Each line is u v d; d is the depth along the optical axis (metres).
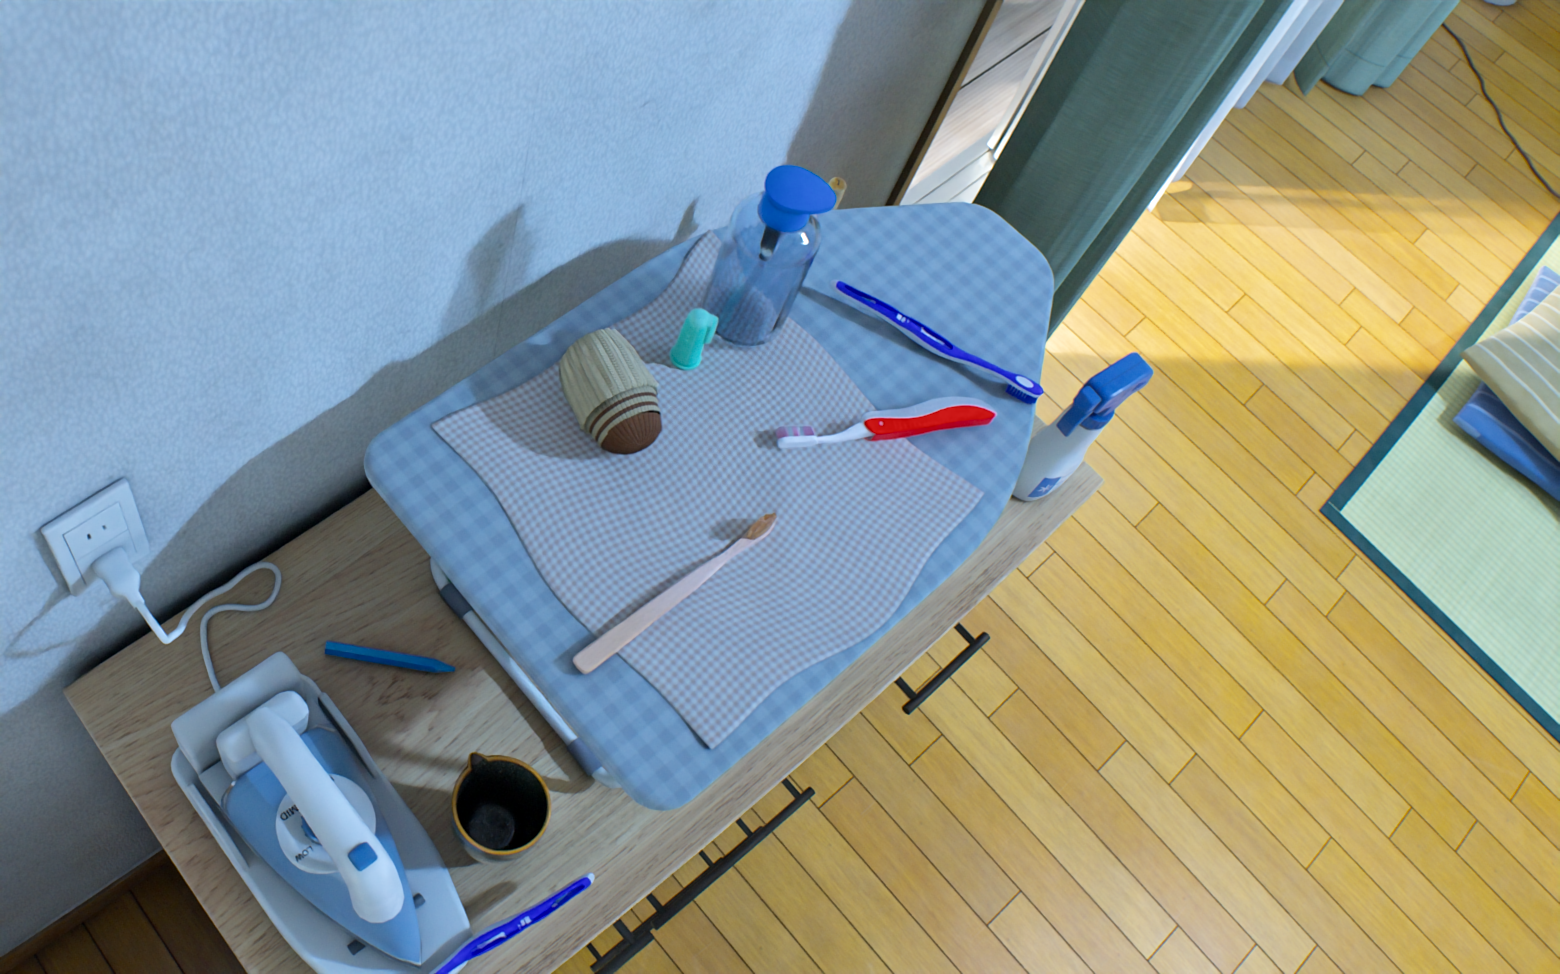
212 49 0.654
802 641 0.877
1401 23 2.335
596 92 0.931
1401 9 2.316
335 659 1.089
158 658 1.090
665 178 1.118
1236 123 2.471
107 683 1.078
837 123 1.286
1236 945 1.637
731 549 0.912
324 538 1.148
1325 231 2.321
